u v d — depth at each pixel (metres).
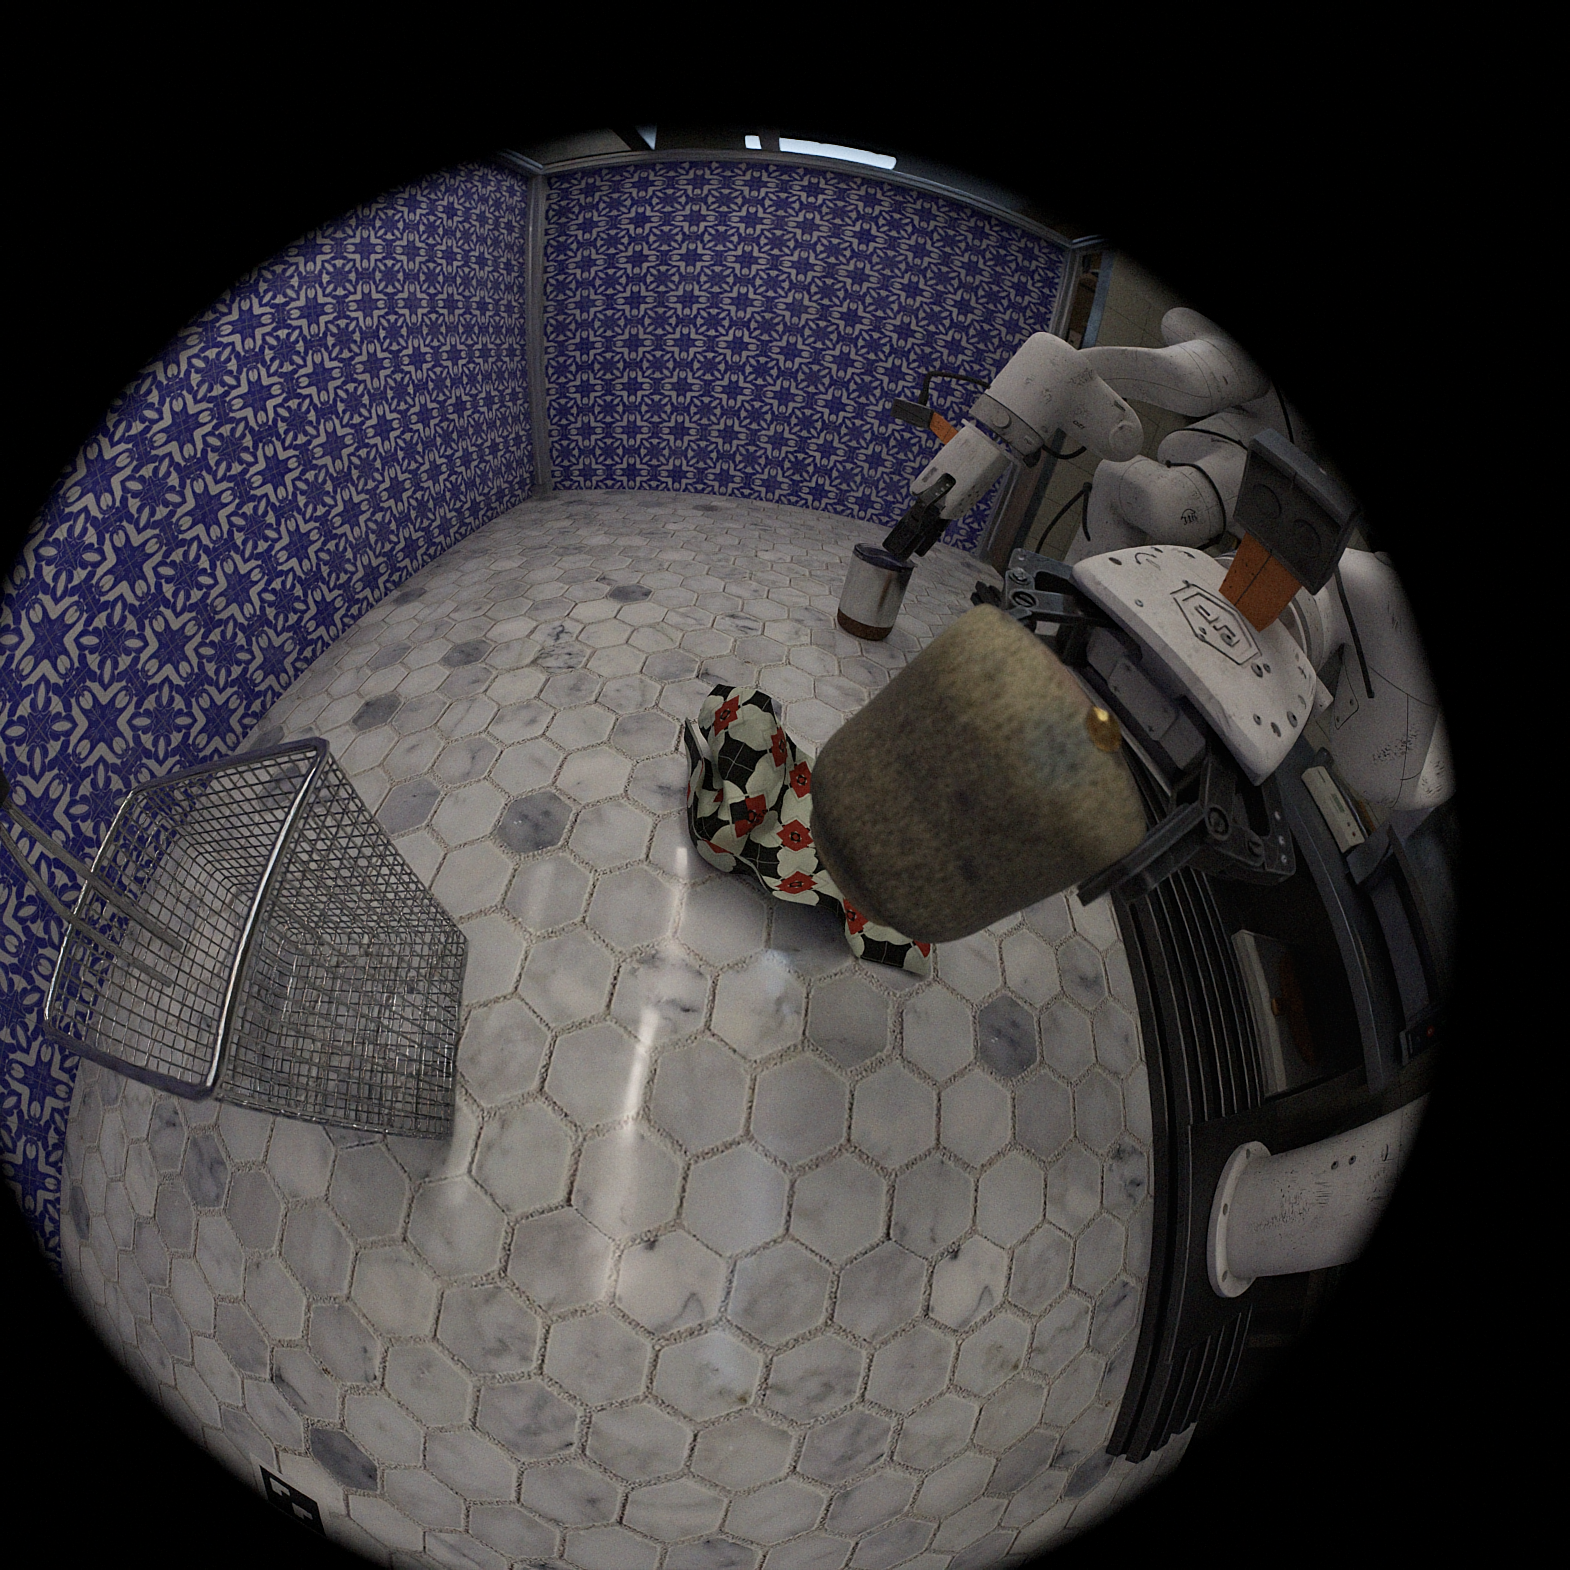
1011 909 0.106
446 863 0.305
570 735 0.378
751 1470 0.118
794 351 0.543
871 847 0.109
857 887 0.118
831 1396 0.147
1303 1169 0.089
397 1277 0.164
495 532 0.686
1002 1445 0.107
